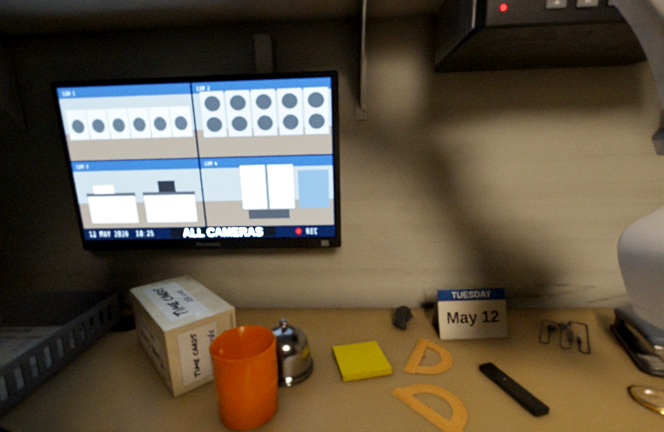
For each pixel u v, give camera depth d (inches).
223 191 24.16
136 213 24.86
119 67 25.49
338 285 28.49
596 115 24.52
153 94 22.91
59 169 27.50
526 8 14.85
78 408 17.98
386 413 17.06
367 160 26.07
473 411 17.04
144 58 25.26
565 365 20.37
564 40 17.14
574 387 18.52
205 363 19.45
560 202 26.03
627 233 9.97
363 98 24.94
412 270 27.86
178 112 23.09
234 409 15.90
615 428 15.79
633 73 23.79
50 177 27.69
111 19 22.85
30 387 19.12
